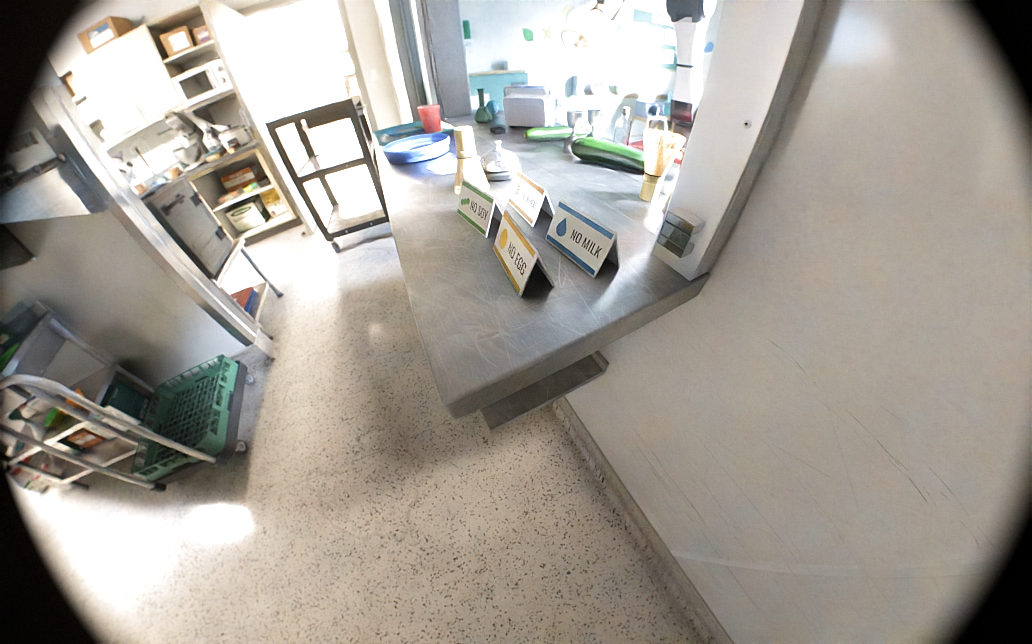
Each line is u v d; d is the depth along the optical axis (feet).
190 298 2.759
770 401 0.840
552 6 6.650
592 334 0.748
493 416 1.724
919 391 0.389
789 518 0.830
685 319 1.124
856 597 0.526
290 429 3.303
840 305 0.551
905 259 0.378
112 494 2.064
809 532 0.741
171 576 1.653
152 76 3.331
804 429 0.728
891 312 0.432
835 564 0.627
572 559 2.354
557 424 3.412
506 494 2.844
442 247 1.066
